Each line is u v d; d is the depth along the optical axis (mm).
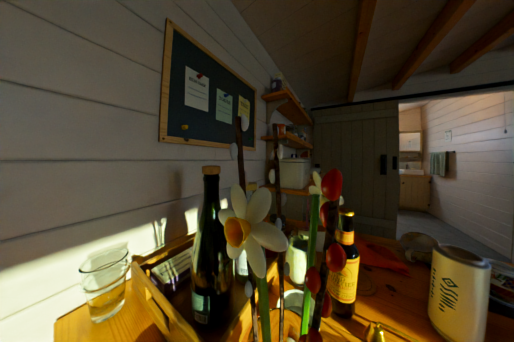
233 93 694
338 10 769
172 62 425
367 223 1731
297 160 840
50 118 234
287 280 350
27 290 210
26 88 210
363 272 361
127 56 331
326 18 813
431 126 2476
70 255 254
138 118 359
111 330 223
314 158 2116
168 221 431
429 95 1460
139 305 270
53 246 236
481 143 1550
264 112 1005
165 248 420
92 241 282
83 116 270
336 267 58
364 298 292
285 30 869
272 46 987
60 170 245
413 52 1143
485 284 185
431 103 2459
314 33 912
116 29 309
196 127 514
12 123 201
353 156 1843
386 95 1680
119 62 318
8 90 196
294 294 278
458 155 1881
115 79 313
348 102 1887
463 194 1786
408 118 2916
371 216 1724
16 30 199
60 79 242
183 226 477
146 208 378
